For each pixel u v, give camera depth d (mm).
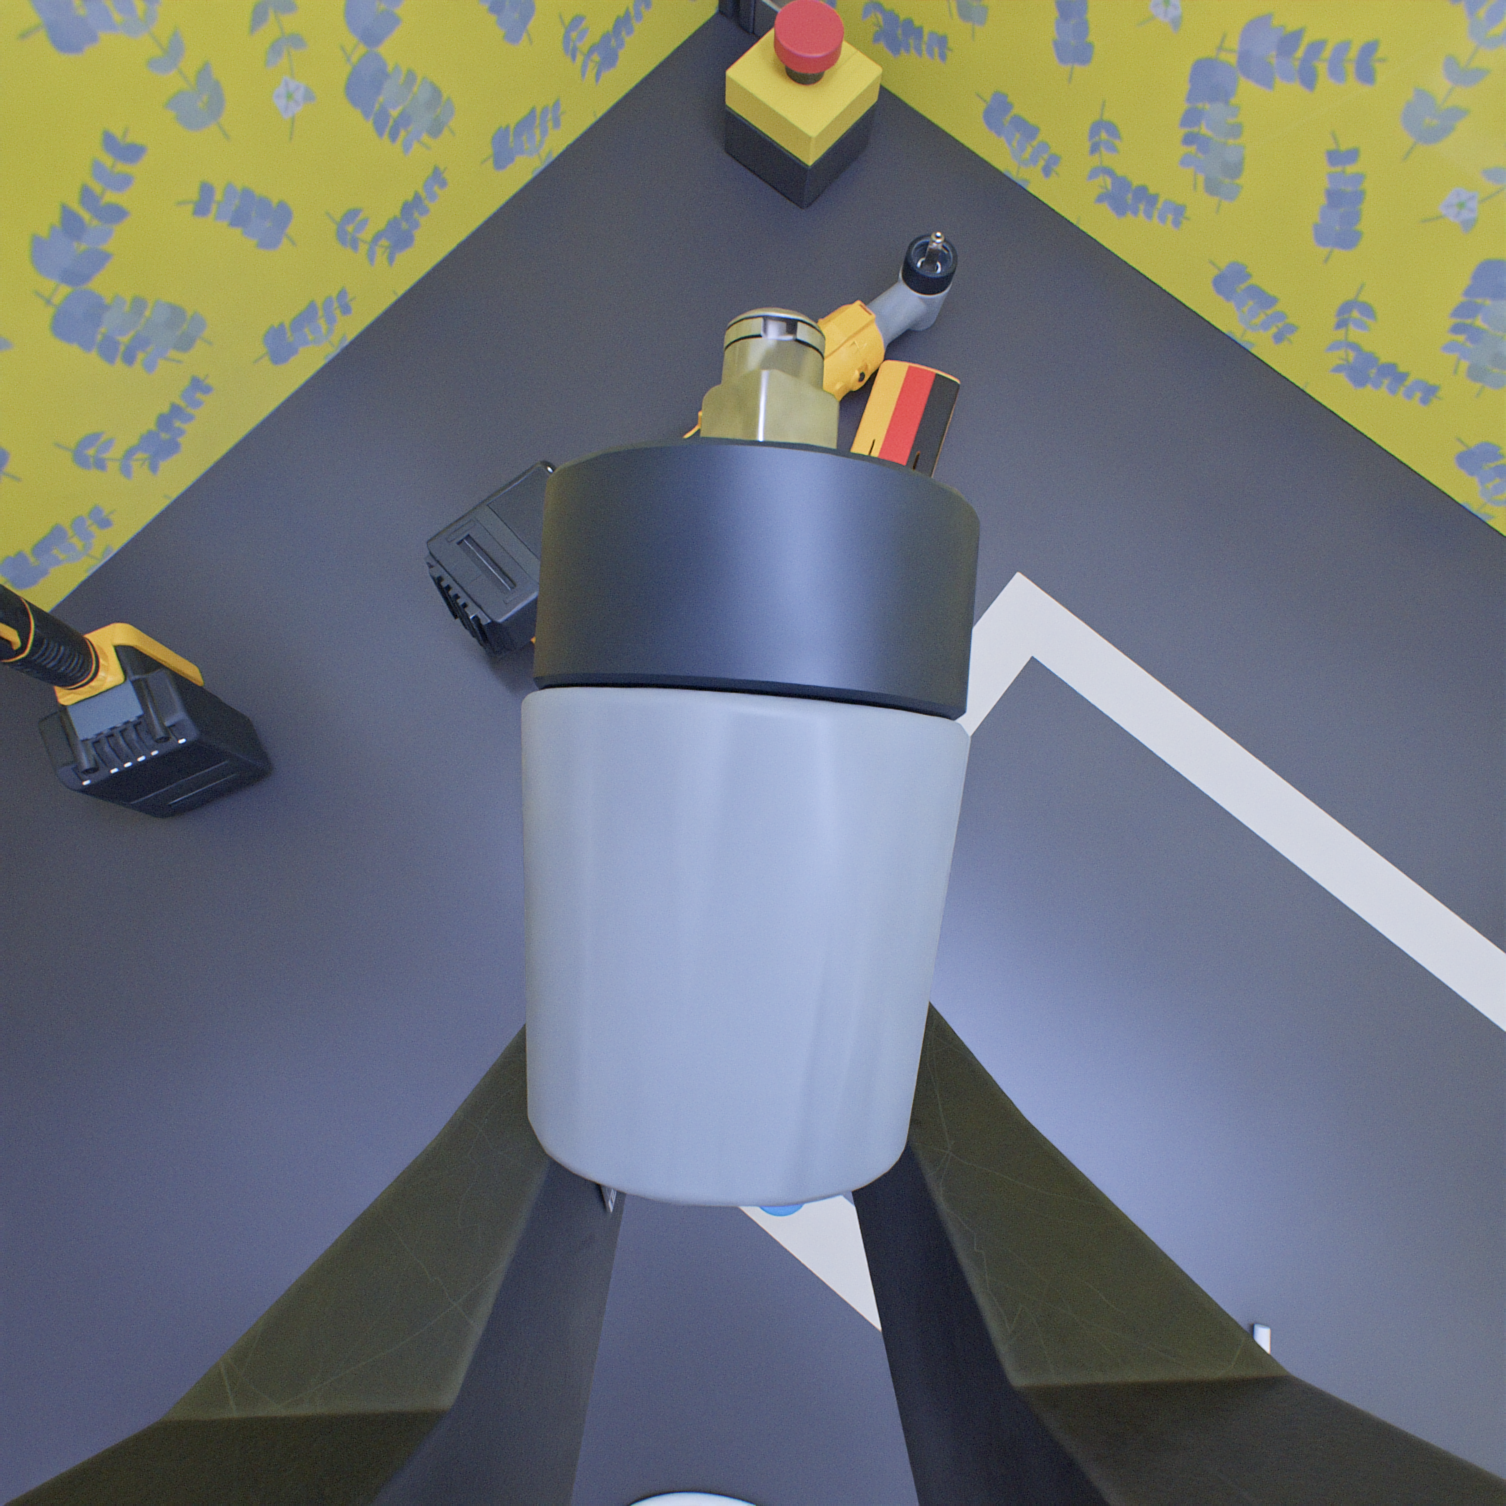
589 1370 84
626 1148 55
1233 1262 472
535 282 571
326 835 491
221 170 426
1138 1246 62
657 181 593
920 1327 73
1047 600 545
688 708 52
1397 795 532
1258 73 471
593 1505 431
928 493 56
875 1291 89
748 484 52
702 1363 447
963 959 497
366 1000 474
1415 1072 499
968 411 570
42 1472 421
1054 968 499
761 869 53
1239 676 543
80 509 483
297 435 539
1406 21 417
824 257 588
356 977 476
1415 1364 467
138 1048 462
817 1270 459
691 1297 453
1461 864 526
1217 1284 469
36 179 369
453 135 518
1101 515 560
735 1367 448
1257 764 531
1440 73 423
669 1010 54
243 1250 446
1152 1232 473
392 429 544
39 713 495
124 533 515
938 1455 72
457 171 537
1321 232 509
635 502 54
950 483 559
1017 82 558
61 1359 431
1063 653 539
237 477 532
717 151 601
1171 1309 58
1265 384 587
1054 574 550
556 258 576
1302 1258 474
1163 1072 490
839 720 53
